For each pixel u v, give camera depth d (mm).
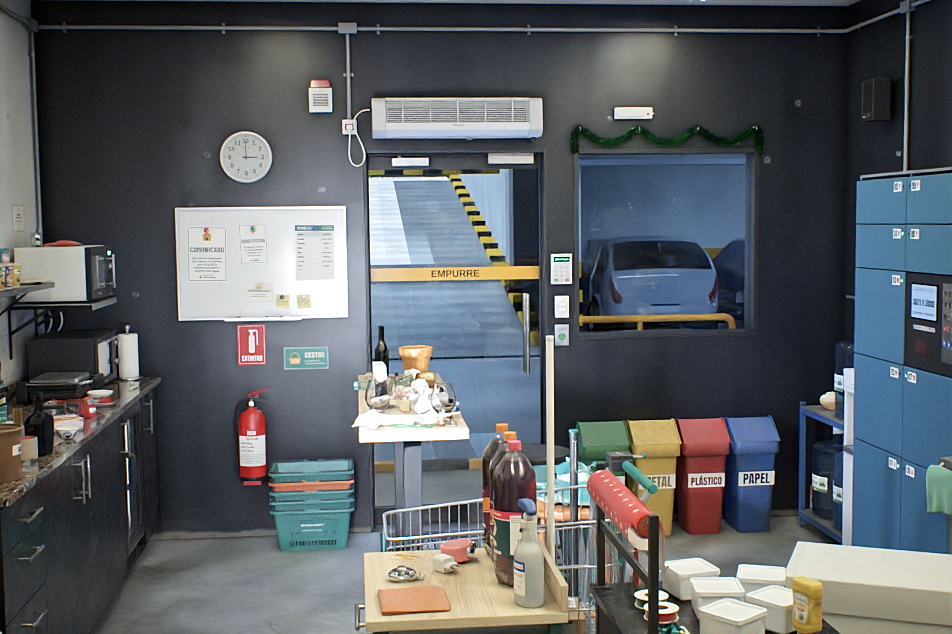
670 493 6312
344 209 6300
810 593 2606
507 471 2700
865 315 5312
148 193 6205
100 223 6192
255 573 5746
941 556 3270
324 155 6284
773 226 6575
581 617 3362
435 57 6302
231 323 6306
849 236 6551
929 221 4702
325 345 6369
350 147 6295
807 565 3200
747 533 6369
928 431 4745
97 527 4814
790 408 6673
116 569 5169
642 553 6011
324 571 5765
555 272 6437
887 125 6057
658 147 6470
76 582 4442
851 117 6493
